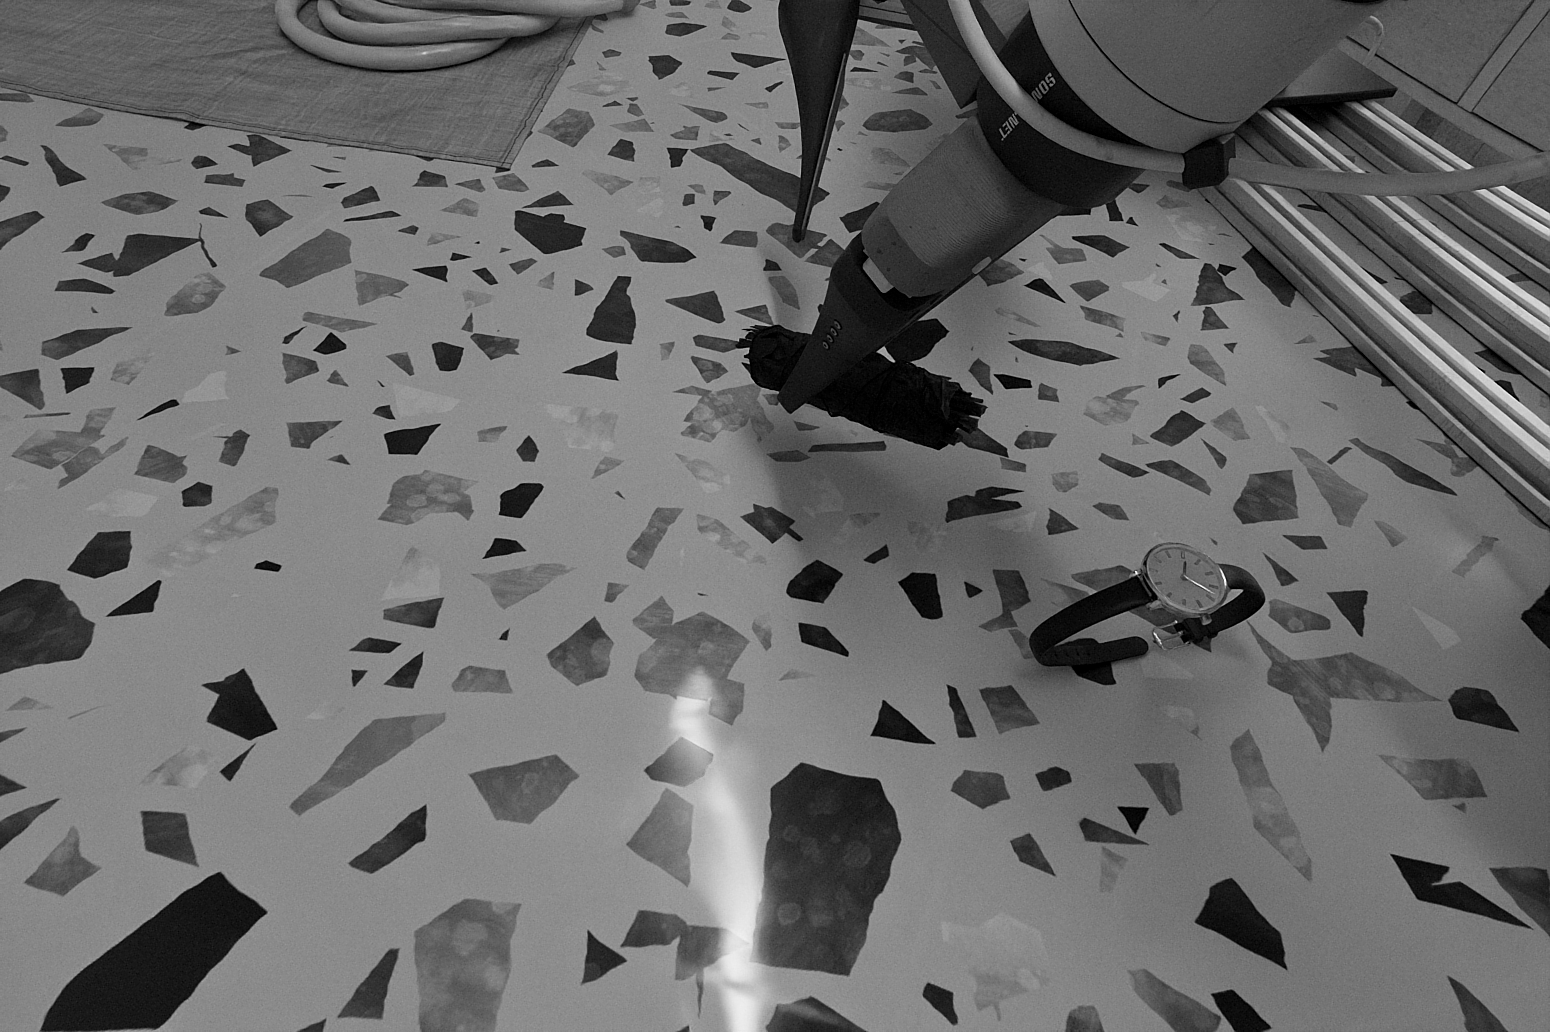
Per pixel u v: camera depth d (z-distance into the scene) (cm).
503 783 29.2
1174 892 28.5
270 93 57.3
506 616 33.3
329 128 55.2
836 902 27.5
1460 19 116.4
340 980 25.3
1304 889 29.0
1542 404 45.9
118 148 51.9
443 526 35.9
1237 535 38.8
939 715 31.9
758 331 38.3
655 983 25.7
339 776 29.0
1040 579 36.4
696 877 27.7
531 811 28.6
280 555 34.5
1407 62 122.5
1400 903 29.0
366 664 31.7
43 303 42.8
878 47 69.7
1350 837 30.2
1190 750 31.8
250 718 30.1
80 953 25.6
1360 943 28.1
